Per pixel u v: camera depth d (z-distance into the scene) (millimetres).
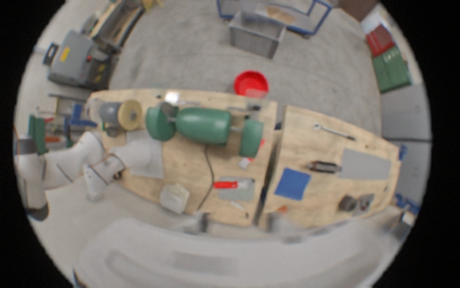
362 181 505
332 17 1130
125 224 66
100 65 1577
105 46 1499
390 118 839
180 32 1524
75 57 696
